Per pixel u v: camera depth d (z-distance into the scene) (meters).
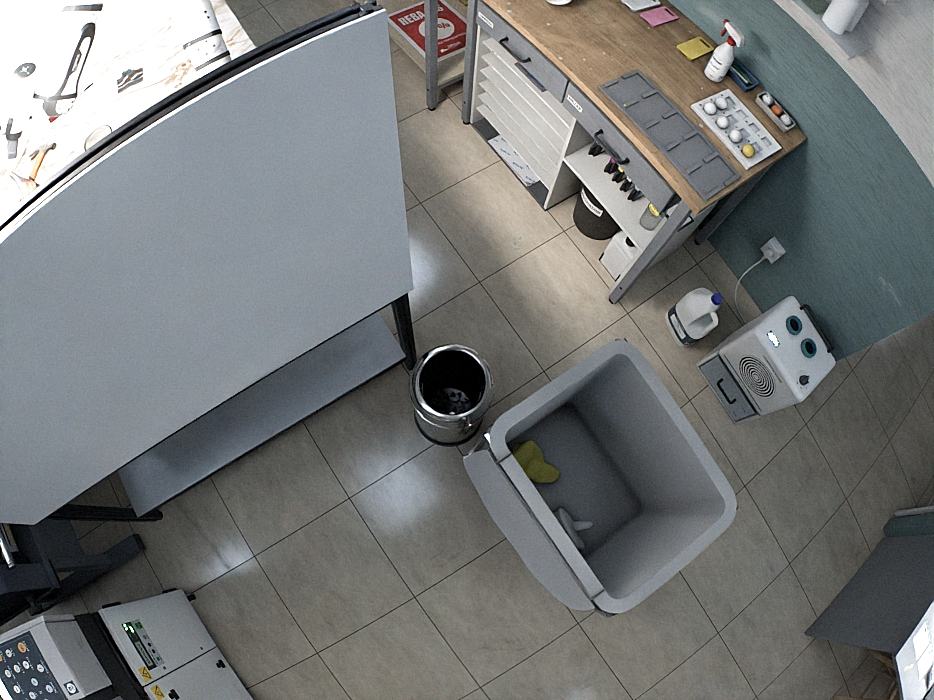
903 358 2.192
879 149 1.209
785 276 1.973
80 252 0.580
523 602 1.926
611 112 1.463
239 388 1.279
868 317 1.622
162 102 0.508
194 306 0.860
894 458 2.052
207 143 0.574
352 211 0.898
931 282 1.243
